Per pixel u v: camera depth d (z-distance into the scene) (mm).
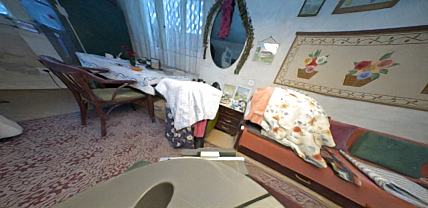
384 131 1245
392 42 1032
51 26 1563
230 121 1457
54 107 1496
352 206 1024
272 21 1237
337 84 1210
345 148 1177
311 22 1135
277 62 1346
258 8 1249
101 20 1683
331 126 1186
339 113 1306
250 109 1132
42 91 1776
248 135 1138
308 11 1116
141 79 1191
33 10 1557
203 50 1682
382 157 1103
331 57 1161
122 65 1338
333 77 1204
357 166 978
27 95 1635
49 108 1466
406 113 1156
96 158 973
